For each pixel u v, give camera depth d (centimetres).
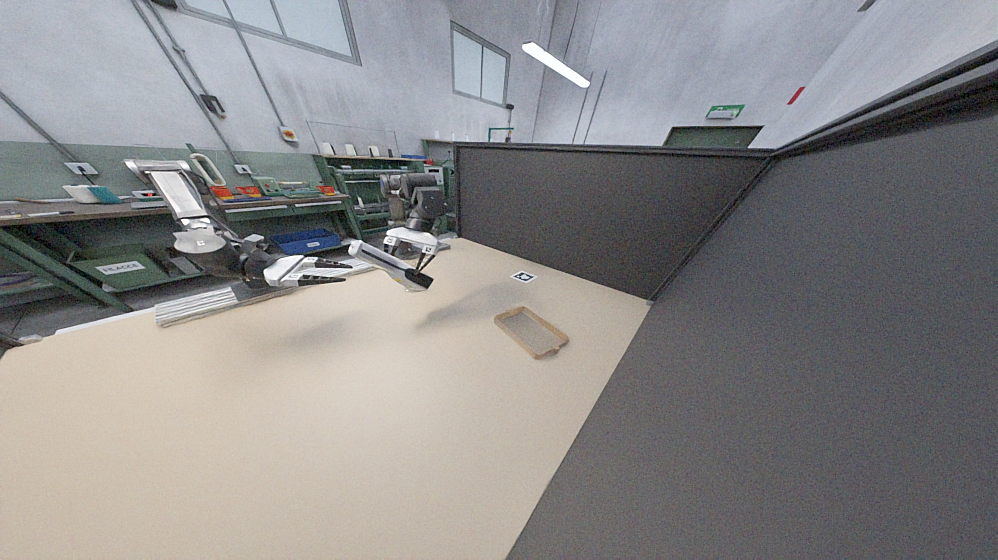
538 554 19.9
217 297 66.4
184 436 37.1
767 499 7.0
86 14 133.2
